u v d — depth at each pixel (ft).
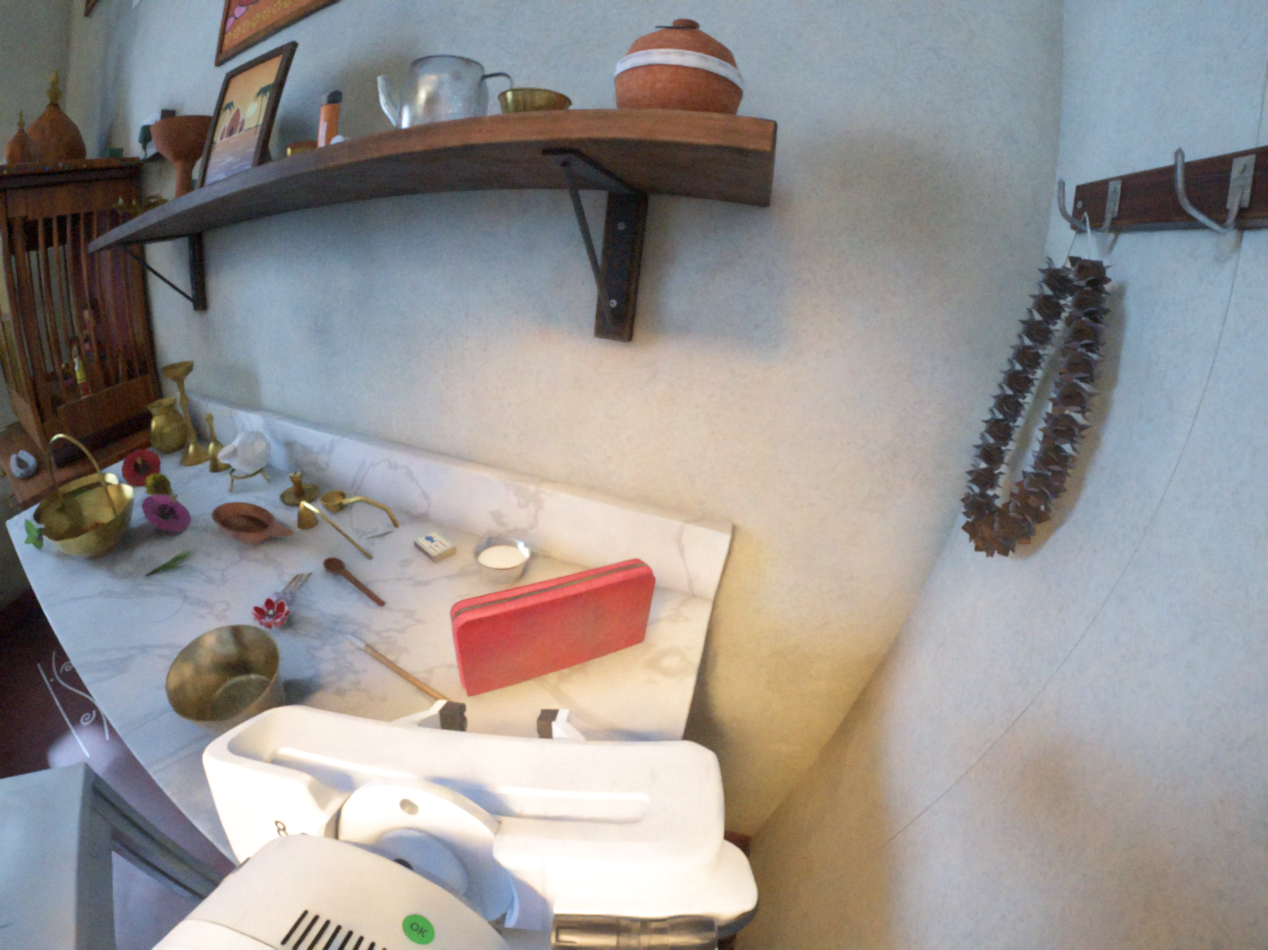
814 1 0.903
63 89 1.770
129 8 1.274
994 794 0.806
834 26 0.930
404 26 1.230
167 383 2.694
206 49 1.397
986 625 1.127
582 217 1.053
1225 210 0.300
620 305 1.483
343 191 1.342
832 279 1.305
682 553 1.776
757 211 1.284
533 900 0.329
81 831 0.497
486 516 1.994
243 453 2.001
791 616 1.872
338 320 1.920
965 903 0.684
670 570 1.827
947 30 0.806
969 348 1.243
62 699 2.438
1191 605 0.422
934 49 0.858
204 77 1.489
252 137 1.229
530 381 1.769
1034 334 0.898
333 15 1.236
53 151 1.397
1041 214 0.972
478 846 0.359
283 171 0.966
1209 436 0.426
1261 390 0.301
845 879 1.323
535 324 1.663
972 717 1.041
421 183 1.302
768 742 2.255
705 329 1.498
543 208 1.465
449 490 1.998
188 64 1.461
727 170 0.884
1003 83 0.824
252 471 2.075
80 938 0.297
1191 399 0.473
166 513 1.675
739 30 1.023
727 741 2.338
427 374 1.897
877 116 1.034
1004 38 0.740
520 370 1.762
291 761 0.434
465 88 0.964
